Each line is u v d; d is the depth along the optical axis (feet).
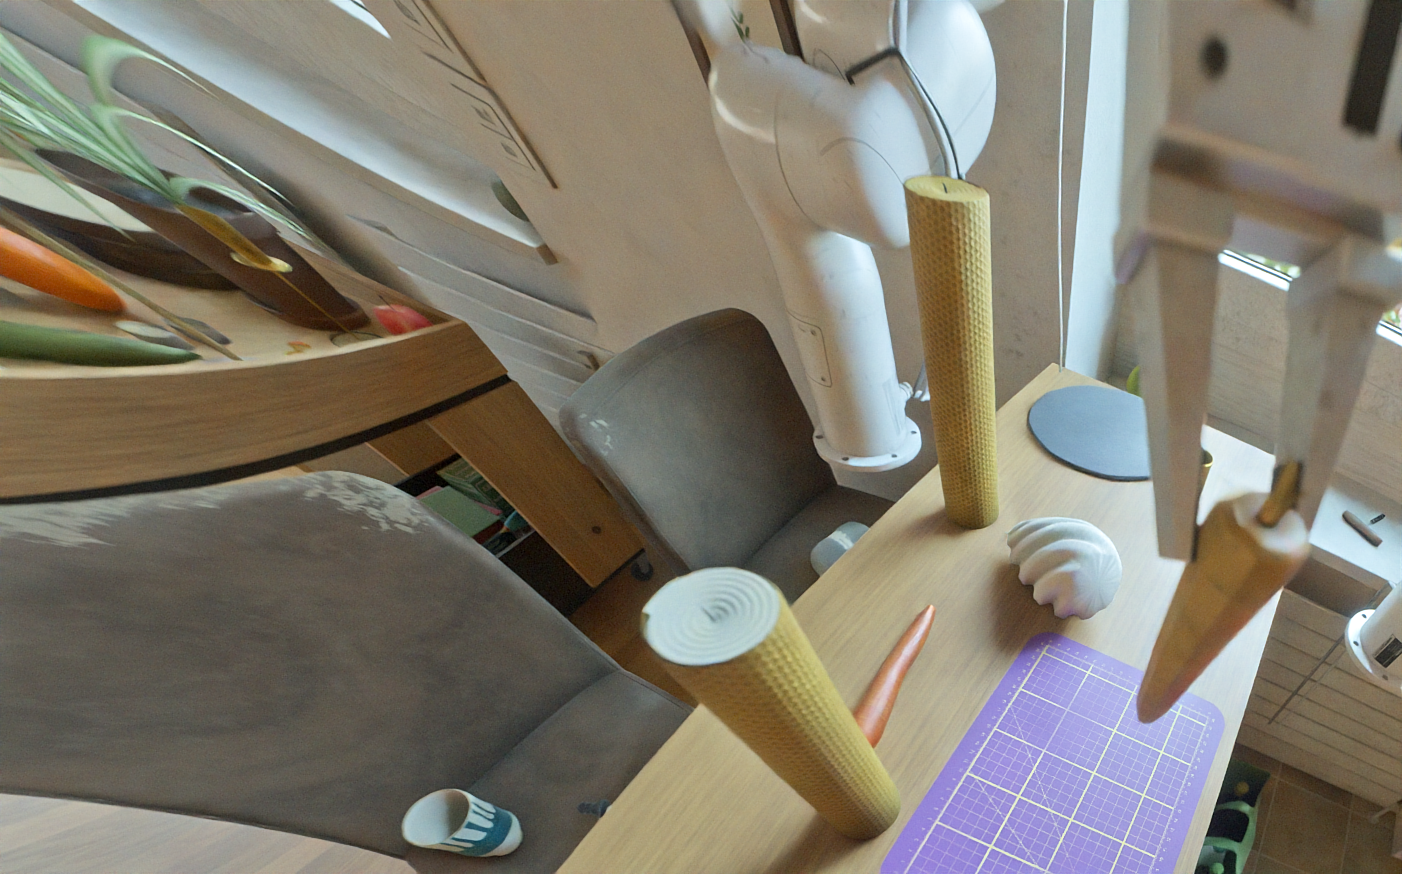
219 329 2.670
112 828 3.265
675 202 2.248
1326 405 0.441
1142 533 1.969
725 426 2.498
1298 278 0.434
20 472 2.202
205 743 1.419
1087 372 2.782
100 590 1.267
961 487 1.623
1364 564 2.825
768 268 2.434
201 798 1.442
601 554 4.457
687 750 1.247
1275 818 5.578
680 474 2.344
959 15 0.962
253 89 2.605
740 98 0.957
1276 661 4.191
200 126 3.462
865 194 1.031
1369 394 2.756
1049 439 2.069
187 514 1.314
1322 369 0.425
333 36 2.601
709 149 2.012
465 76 2.084
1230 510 0.436
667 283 2.652
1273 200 0.358
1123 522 1.973
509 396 3.293
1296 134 0.311
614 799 2.196
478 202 2.673
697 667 0.590
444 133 2.812
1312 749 5.036
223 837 3.343
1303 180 0.330
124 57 3.289
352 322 2.871
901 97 0.963
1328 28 0.285
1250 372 2.882
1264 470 2.364
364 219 3.546
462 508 3.858
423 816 1.740
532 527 4.051
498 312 3.530
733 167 1.063
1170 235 0.341
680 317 2.832
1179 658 0.593
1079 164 1.750
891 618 1.554
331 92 2.785
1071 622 1.699
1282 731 4.962
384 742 1.745
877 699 1.342
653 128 2.002
